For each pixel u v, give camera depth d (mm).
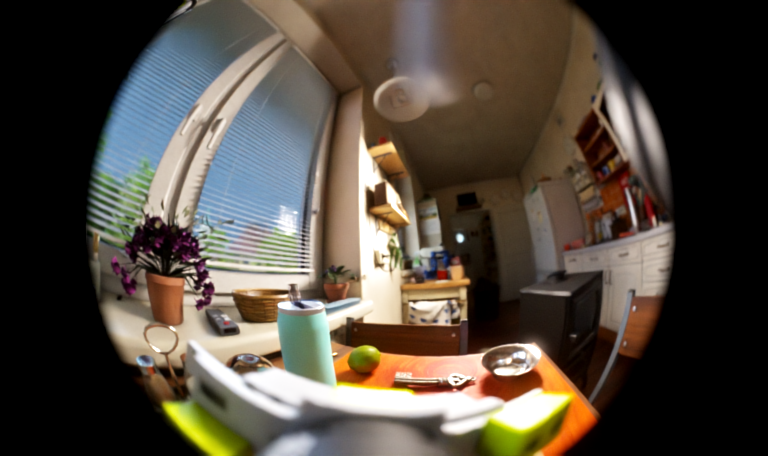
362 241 822
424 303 1131
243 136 445
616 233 379
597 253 571
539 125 1524
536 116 1390
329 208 931
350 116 1082
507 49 696
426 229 2389
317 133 900
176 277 161
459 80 1227
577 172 1026
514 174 3008
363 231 848
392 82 837
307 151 805
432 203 2448
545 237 1428
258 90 481
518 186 2966
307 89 799
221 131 365
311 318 173
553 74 674
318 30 592
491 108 1508
